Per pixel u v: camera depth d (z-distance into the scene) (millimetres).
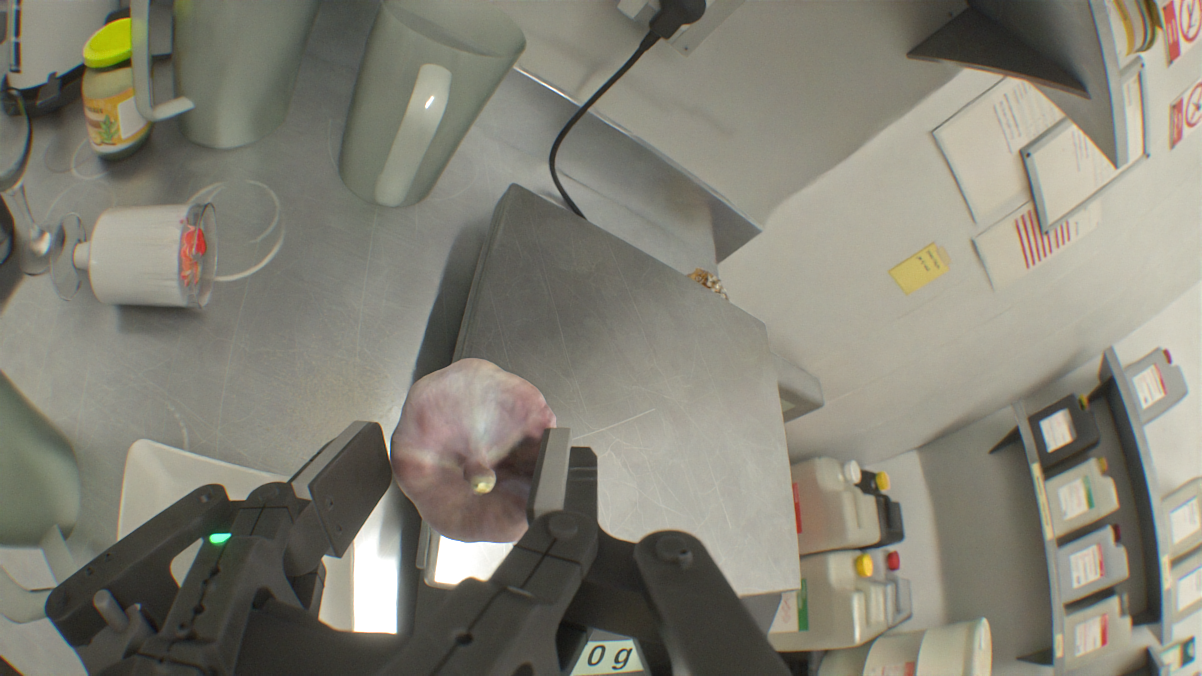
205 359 198
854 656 918
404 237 337
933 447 1377
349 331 275
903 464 1464
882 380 963
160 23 217
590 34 379
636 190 529
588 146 477
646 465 270
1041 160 395
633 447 270
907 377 951
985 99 357
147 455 136
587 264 323
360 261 302
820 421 1167
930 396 1048
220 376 202
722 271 672
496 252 275
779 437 376
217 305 216
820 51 369
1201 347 434
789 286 693
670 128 472
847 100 412
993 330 768
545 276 292
